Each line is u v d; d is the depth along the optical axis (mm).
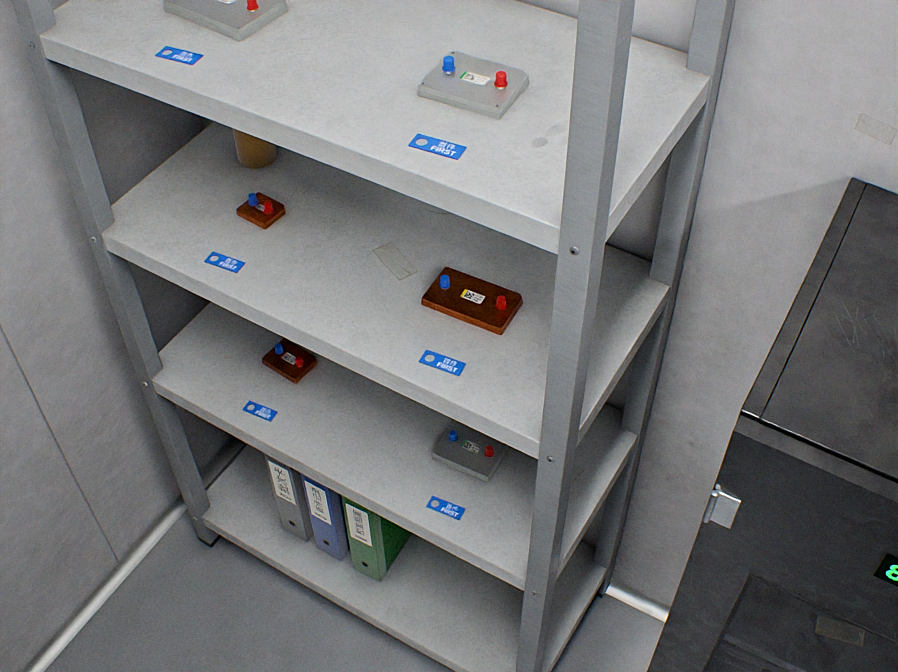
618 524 1821
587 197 899
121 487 1982
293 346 1744
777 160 1189
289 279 1389
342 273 1395
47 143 1471
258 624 2000
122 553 2071
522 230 977
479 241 1435
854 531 899
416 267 1401
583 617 2002
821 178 1170
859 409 909
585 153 866
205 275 1397
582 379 1106
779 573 1003
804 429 895
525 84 1098
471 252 1420
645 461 1721
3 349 1552
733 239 1306
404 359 1289
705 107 1152
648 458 1711
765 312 1357
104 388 1820
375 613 1887
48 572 1865
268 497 2067
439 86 1084
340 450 1609
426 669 1932
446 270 1379
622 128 1053
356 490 1557
